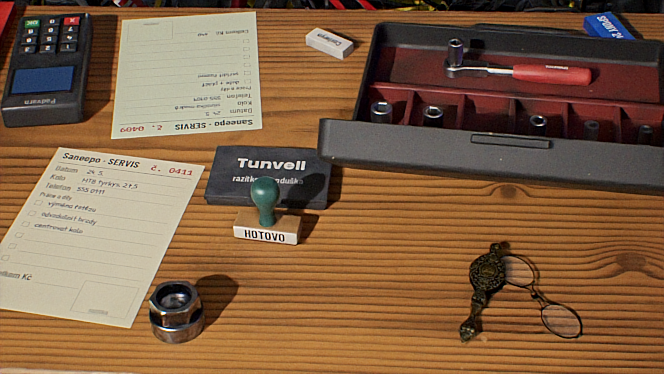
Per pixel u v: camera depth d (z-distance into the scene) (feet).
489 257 3.390
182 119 3.952
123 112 3.987
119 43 4.294
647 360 3.142
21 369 3.171
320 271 3.414
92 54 4.247
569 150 3.000
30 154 3.837
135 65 4.187
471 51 4.166
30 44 4.119
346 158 3.079
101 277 3.413
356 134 3.074
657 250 3.446
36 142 3.882
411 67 4.109
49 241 3.530
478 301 3.274
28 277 3.420
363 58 4.190
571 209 3.584
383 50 4.188
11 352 3.213
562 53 4.117
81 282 3.400
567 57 4.120
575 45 4.087
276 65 4.171
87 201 3.658
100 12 4.449
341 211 3.601
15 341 3.242
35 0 9.168
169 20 4.394
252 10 4.435
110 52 4.253
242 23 4.369
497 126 3.857
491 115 3.900
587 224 3.534
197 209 3.623
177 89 4.076
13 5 4.416
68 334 3.257
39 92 3.913
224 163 3.711
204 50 4.246
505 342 3.199
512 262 3.423
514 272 3.393
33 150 3.852
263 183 3.395
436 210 3.595
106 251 3.492
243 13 4.418
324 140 3.089
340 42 4.197
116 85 4.101
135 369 3.159
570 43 4.085
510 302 3.307
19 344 3.234
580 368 3.127
